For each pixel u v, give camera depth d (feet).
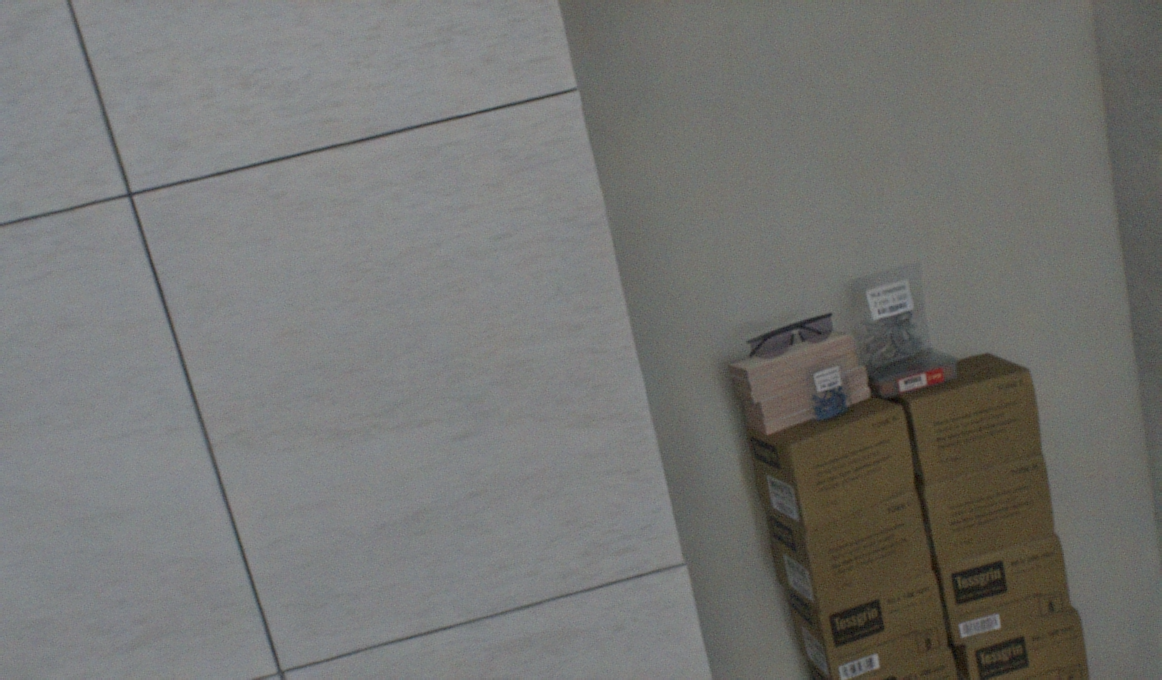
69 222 3.269
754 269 5.689
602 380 3.556
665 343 5.706
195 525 3.485
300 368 3.432
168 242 3.314
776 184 5.619
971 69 5.629
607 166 5.499
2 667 3.496
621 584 3.696
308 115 3.294
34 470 3.392
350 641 3.619
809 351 5.360
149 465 3.432
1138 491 6.197
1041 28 5.633
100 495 3.431
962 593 5.560
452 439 3.533
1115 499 6.189
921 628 5.540
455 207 3.397
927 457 5.392
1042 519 5.539
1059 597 5.624
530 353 3.511
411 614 3.627
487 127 3.363
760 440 5.405
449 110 3.340
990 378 5.389
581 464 3.600
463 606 3.643
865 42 5.538
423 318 3.449
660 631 3.745
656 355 5.712
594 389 3.558
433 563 3.603
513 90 3.352
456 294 3.447
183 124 3.256
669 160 5.531
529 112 3.370
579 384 3.549
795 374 5.357
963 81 5.636
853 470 5.259
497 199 3.407
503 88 3.347
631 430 3.599
